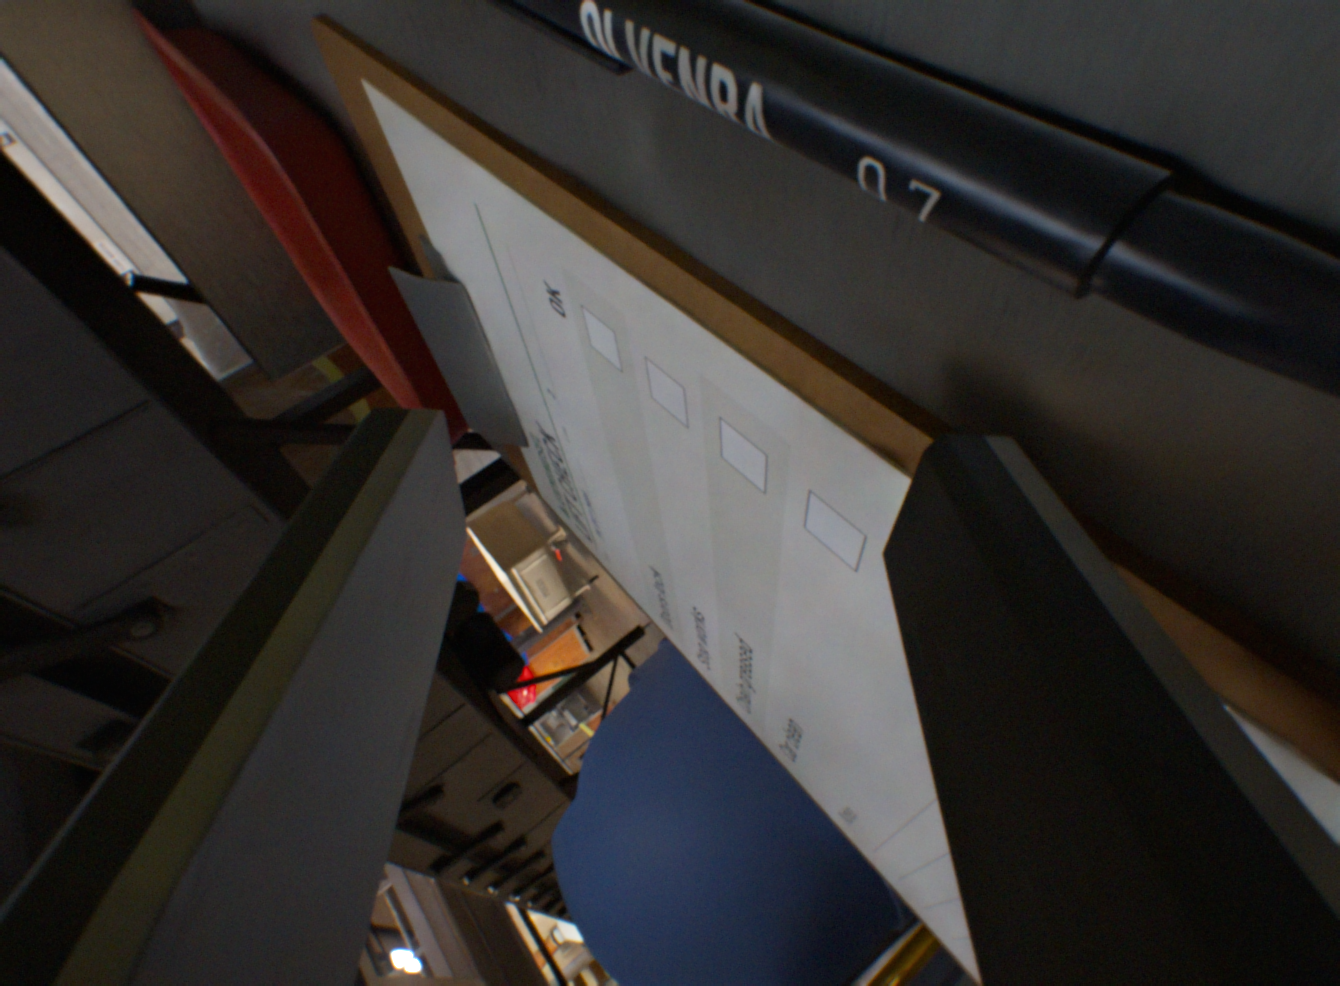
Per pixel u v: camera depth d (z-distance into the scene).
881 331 0.091
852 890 0.740
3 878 1.927
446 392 0.359
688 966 0.725
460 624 3.510
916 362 0.089
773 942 0.714
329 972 0.053
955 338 0.082
